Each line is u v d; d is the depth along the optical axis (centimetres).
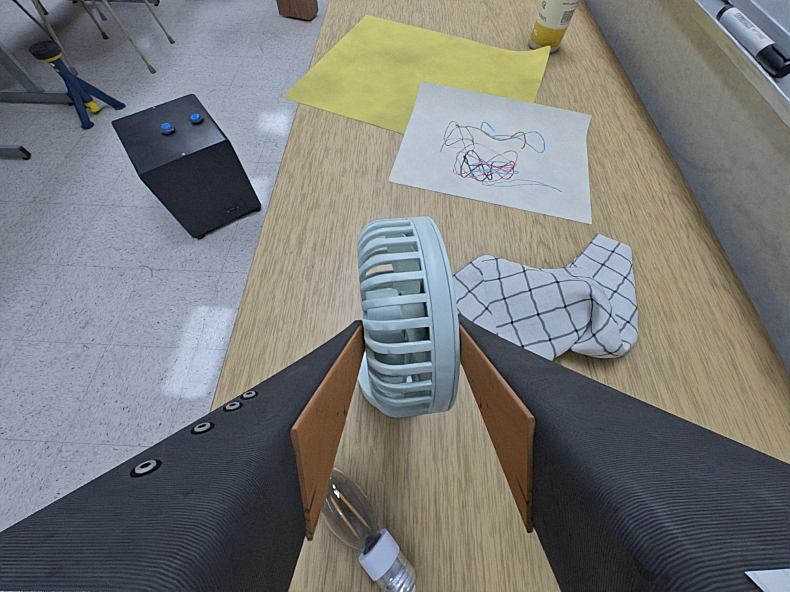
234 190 118.9
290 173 42.9
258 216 132.2
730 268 38.3
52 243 122.4
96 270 117.6
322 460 6.7
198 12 211.9
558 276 32.4
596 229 40.4
